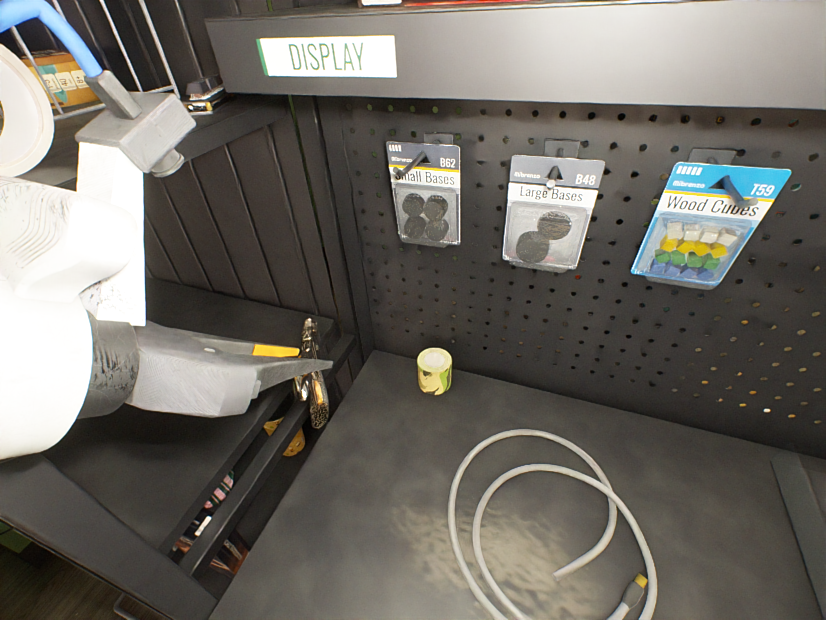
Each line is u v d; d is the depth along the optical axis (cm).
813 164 32.3
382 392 60.2
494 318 54.6
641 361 50.2
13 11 13.1
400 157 39.1
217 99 41.5
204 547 43.4
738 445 50.6
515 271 48.7
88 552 26.3
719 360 46.2
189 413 19.1
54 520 23.9
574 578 40.4
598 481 48.0
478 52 22.2
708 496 46.0
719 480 47.3
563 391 58.5
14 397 13.4
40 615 120.8
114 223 14.2
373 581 41.1
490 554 42.5
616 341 49.7
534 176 34.2
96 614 120.3
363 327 66.6
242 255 65.6
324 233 56.6
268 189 54.8
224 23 26.3
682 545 42.2
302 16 24.3
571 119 36.5
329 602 39.9
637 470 48.8
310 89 27.0
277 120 47.6
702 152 34.2
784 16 17.3
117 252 14.5
